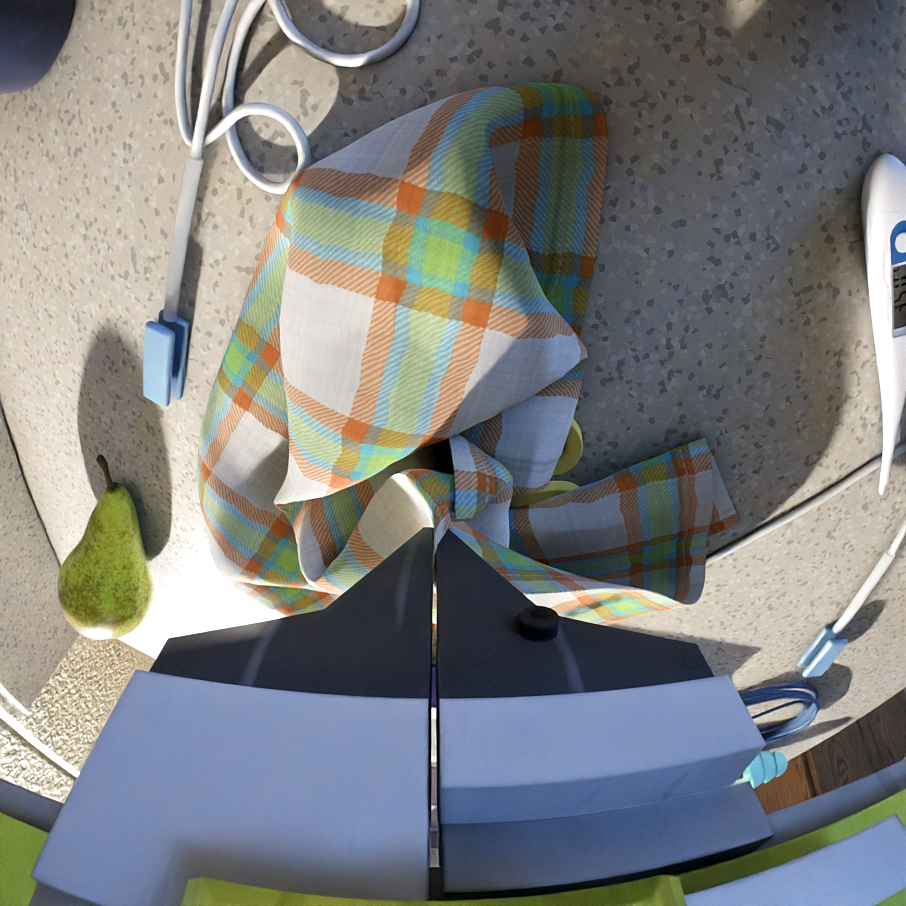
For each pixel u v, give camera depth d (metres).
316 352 0.113
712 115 0.094
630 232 0.116
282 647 0.057
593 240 0.118
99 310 0.149
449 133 0.083
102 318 0.151
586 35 0.088
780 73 0.084
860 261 0.106
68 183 0.120
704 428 0.145
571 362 0.116
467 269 0.094
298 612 0.210
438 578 0.082
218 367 0.157
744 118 0.093
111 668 0.397
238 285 0.138
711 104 0.093
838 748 1.045
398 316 0.102
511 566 0.127
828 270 0.110
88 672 0.353
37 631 0.250
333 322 0.106
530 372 0.111
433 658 0.244
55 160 0.115
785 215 0.104
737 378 0.134
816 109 0.086
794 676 0.224
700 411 0.142
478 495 0.114
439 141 0.084
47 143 0.111
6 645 0.217
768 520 0.163
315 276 0.102
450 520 0.111
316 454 0.127
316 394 0.119
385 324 0.104
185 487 0.196
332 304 0.104
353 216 0.093
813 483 0.151
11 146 0.110
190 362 0.157
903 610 0.184
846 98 0.082
